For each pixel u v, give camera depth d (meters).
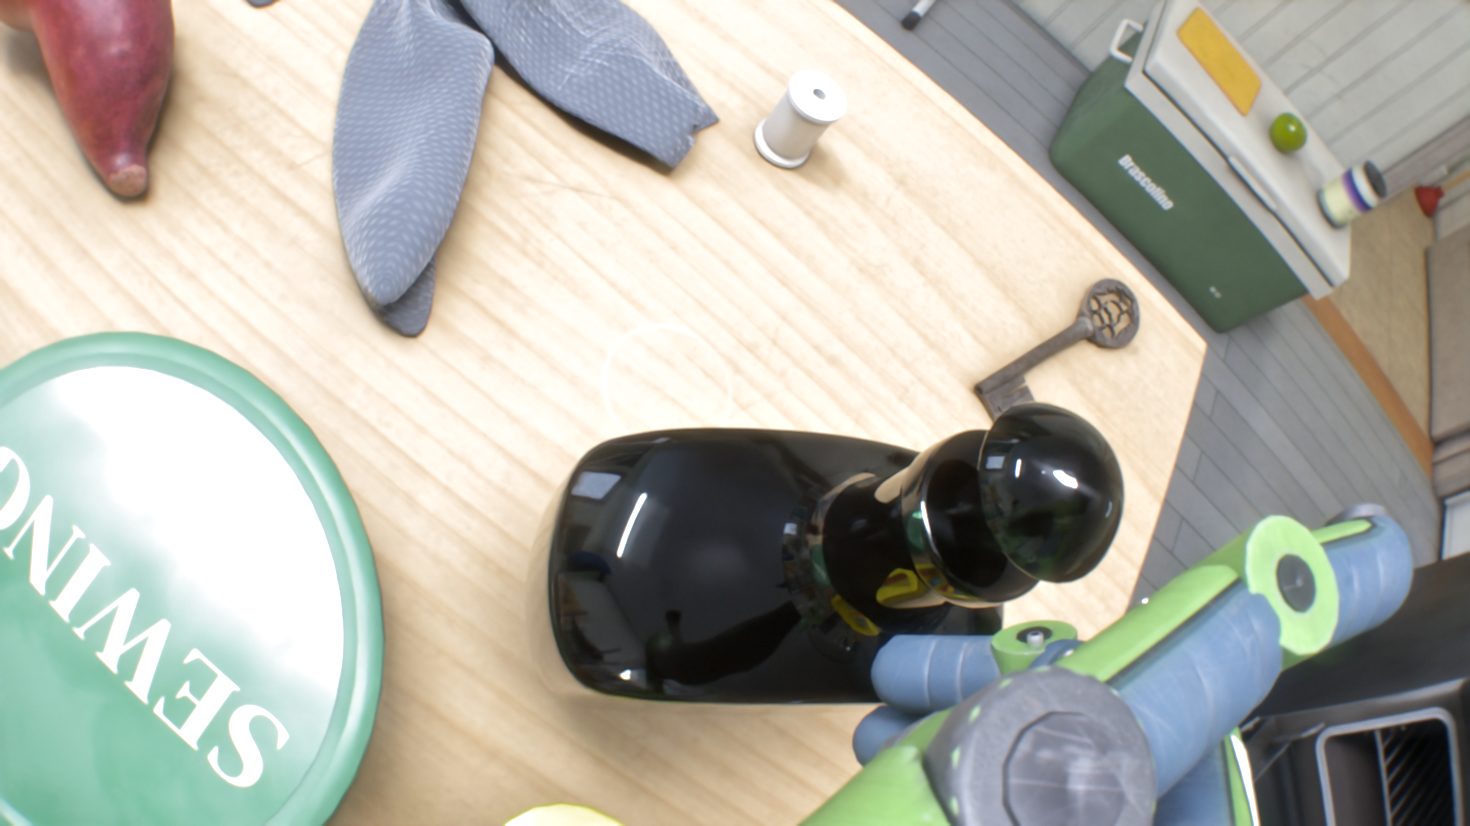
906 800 0.063
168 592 0.213
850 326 0.415
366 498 0.312
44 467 0.207
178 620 0.212
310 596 0.230
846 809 0.065
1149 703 0.071
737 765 0.329
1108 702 0.068
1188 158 1.527
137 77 0.278
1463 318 2.249
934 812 0.061
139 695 0.200
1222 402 1.735
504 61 0.394
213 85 0.336
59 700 0.188
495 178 0.373
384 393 0.327
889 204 0.449
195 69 0.334
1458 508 2.019
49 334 0.277
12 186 0.284
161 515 0.219
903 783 0.065
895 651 0.148
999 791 0.062
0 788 0.169
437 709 0.296
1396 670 0.776
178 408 0.230
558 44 0.398
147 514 0.217
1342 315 2.112
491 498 0.330
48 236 0.287
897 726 0.154
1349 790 0.805
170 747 0.199
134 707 0.198
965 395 0.427
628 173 0.398
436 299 0.346
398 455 0.321
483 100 0.383
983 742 0.064
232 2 0.351
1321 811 0.798
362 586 0.236
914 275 0.440
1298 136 1.434
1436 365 2.291
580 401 0.355
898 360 0.419
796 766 0.338
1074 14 1.854
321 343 0.323
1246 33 1.620
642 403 0.365
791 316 0.405
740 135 0.429
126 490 0.217
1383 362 2.155
